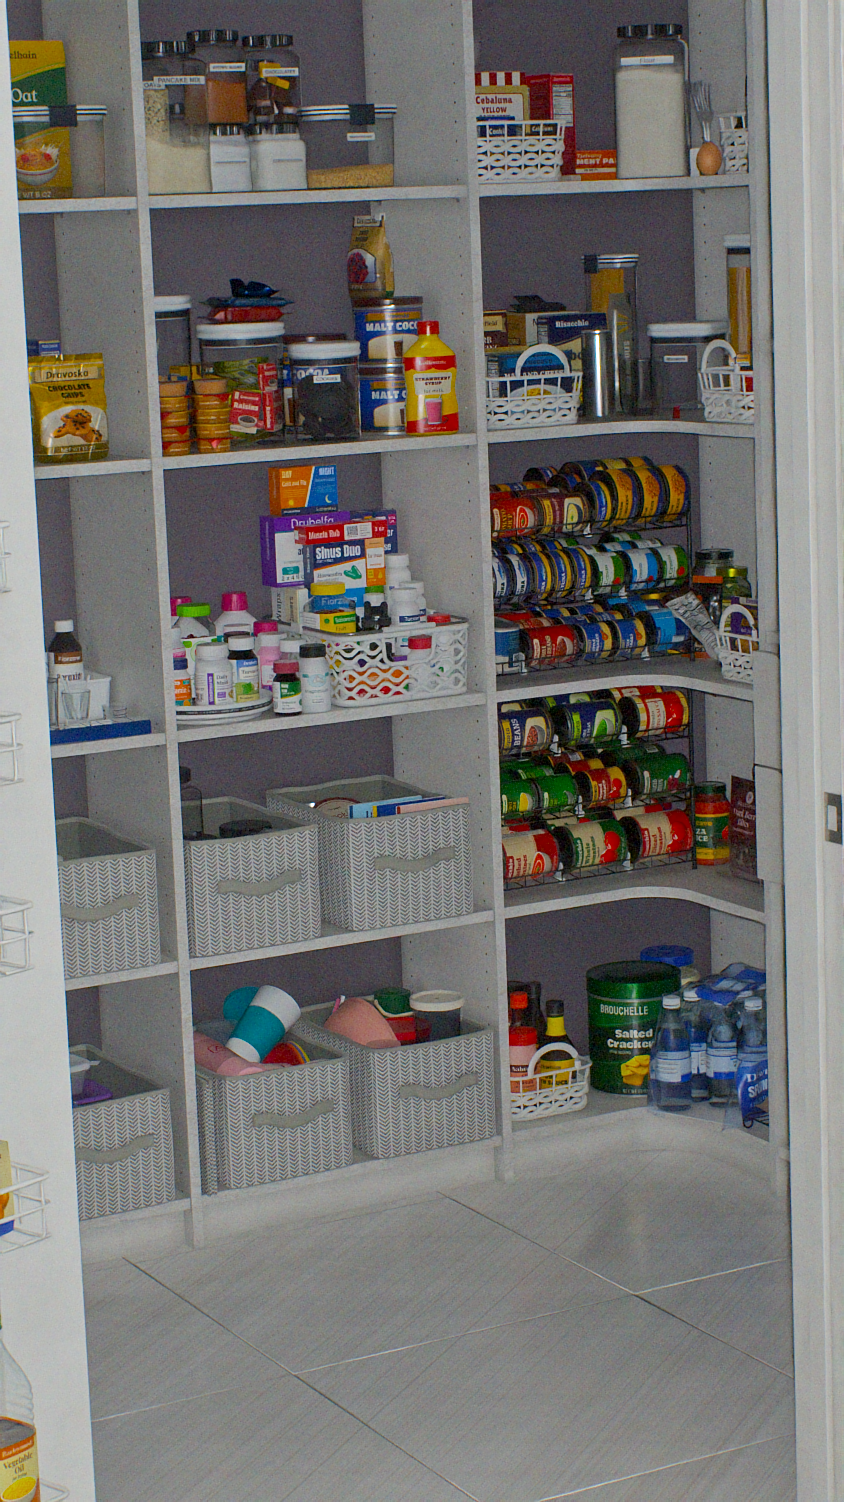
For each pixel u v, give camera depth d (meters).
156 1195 5.163
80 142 5.102
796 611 3.815
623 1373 4.589
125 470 4.979
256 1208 5.302
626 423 5.417
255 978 5.609
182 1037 5.204
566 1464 4.265
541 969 5.904
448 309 5.319
